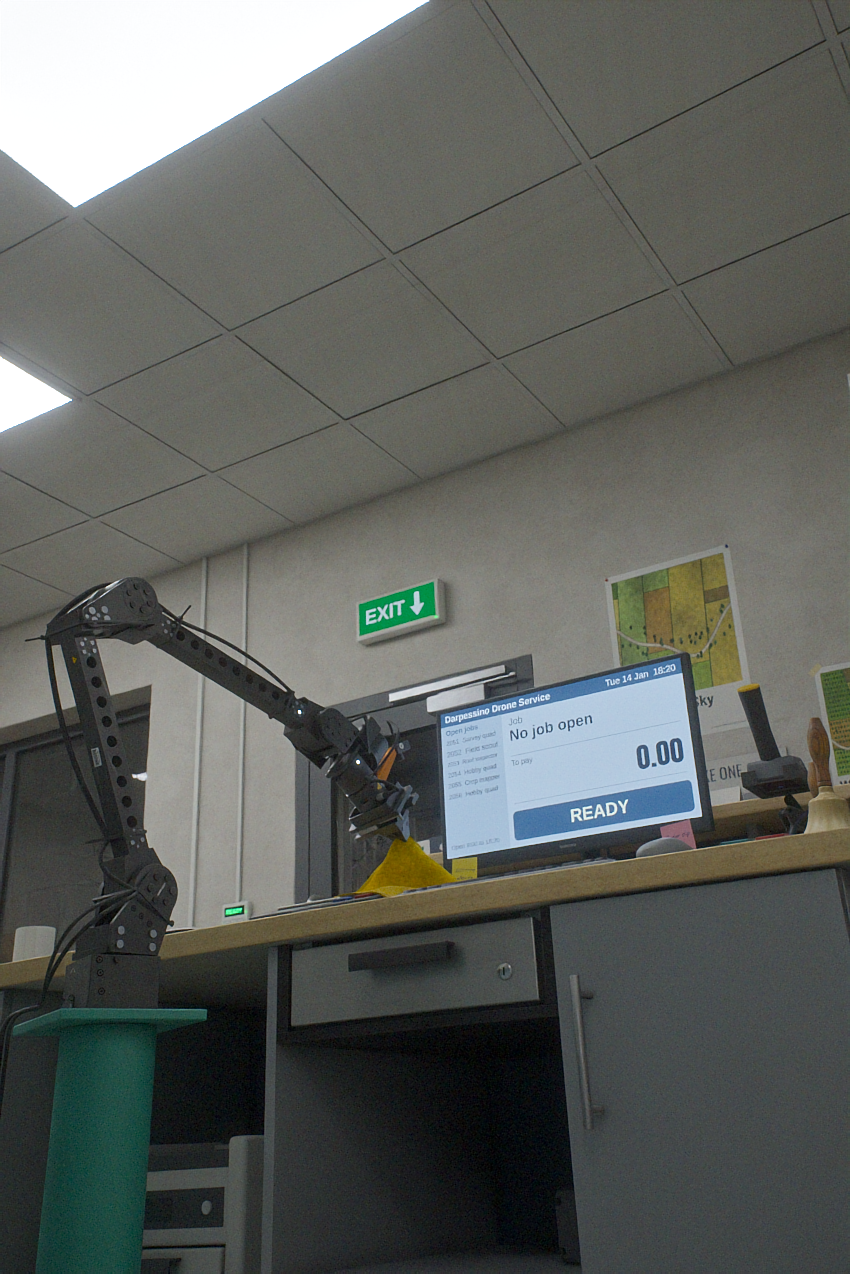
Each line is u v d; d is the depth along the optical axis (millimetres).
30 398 4015
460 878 2121
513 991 1601
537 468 4331
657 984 1488
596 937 1548
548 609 4117
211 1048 2467
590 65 2895
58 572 5215
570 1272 1630
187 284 3536
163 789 4834
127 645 5222
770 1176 1359
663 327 3800
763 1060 1398
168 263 3454
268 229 3340
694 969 1469
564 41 2832
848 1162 1324
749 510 3830
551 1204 2125
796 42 2874
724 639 3736
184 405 4092
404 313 3684
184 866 4644
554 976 1582
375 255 3446
